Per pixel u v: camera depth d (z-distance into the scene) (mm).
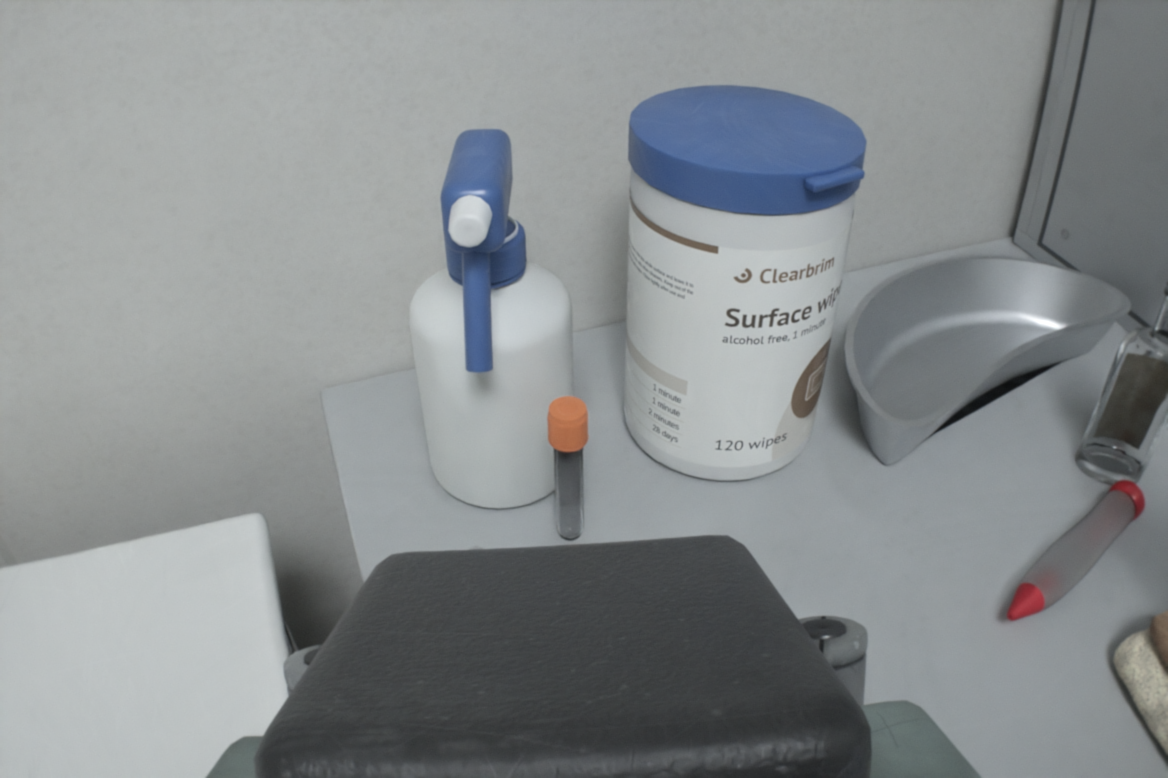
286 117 405
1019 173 617
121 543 411
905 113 542
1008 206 633
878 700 329
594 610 55
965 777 62
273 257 445
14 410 430
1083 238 564
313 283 463
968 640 349
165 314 439
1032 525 402
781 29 475
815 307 380
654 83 468
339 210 445
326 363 495
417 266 482
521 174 472
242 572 399
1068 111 546
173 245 419
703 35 461
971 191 608
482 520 417
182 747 318
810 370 405
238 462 511
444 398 384
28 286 396
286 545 563
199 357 461
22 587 380
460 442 396
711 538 69
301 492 542
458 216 307
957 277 536
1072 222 571
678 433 423
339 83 406
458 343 363
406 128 433
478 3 407
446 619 54
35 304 403
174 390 466
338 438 465
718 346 384
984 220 631
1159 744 290
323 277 464
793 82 499
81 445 461
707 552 65
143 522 509
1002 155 599
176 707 334
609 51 448
